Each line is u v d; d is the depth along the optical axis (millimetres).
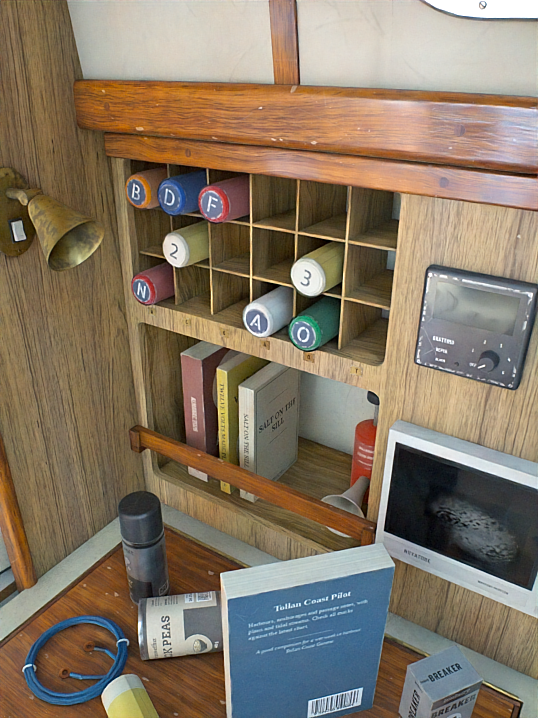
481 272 587
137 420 995
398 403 699
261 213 746
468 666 665
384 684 741
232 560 926
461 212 575
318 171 631
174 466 1050
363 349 737
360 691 688
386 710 710
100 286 848
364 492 923
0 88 643
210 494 986
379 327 798
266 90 585
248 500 972
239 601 566
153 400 978
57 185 742
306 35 553
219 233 792
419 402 683
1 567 871
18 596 855
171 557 931
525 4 441
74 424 874
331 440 1101
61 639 792
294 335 723
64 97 716
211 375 939
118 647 768
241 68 608
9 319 733
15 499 804
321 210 739
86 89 711
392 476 711
